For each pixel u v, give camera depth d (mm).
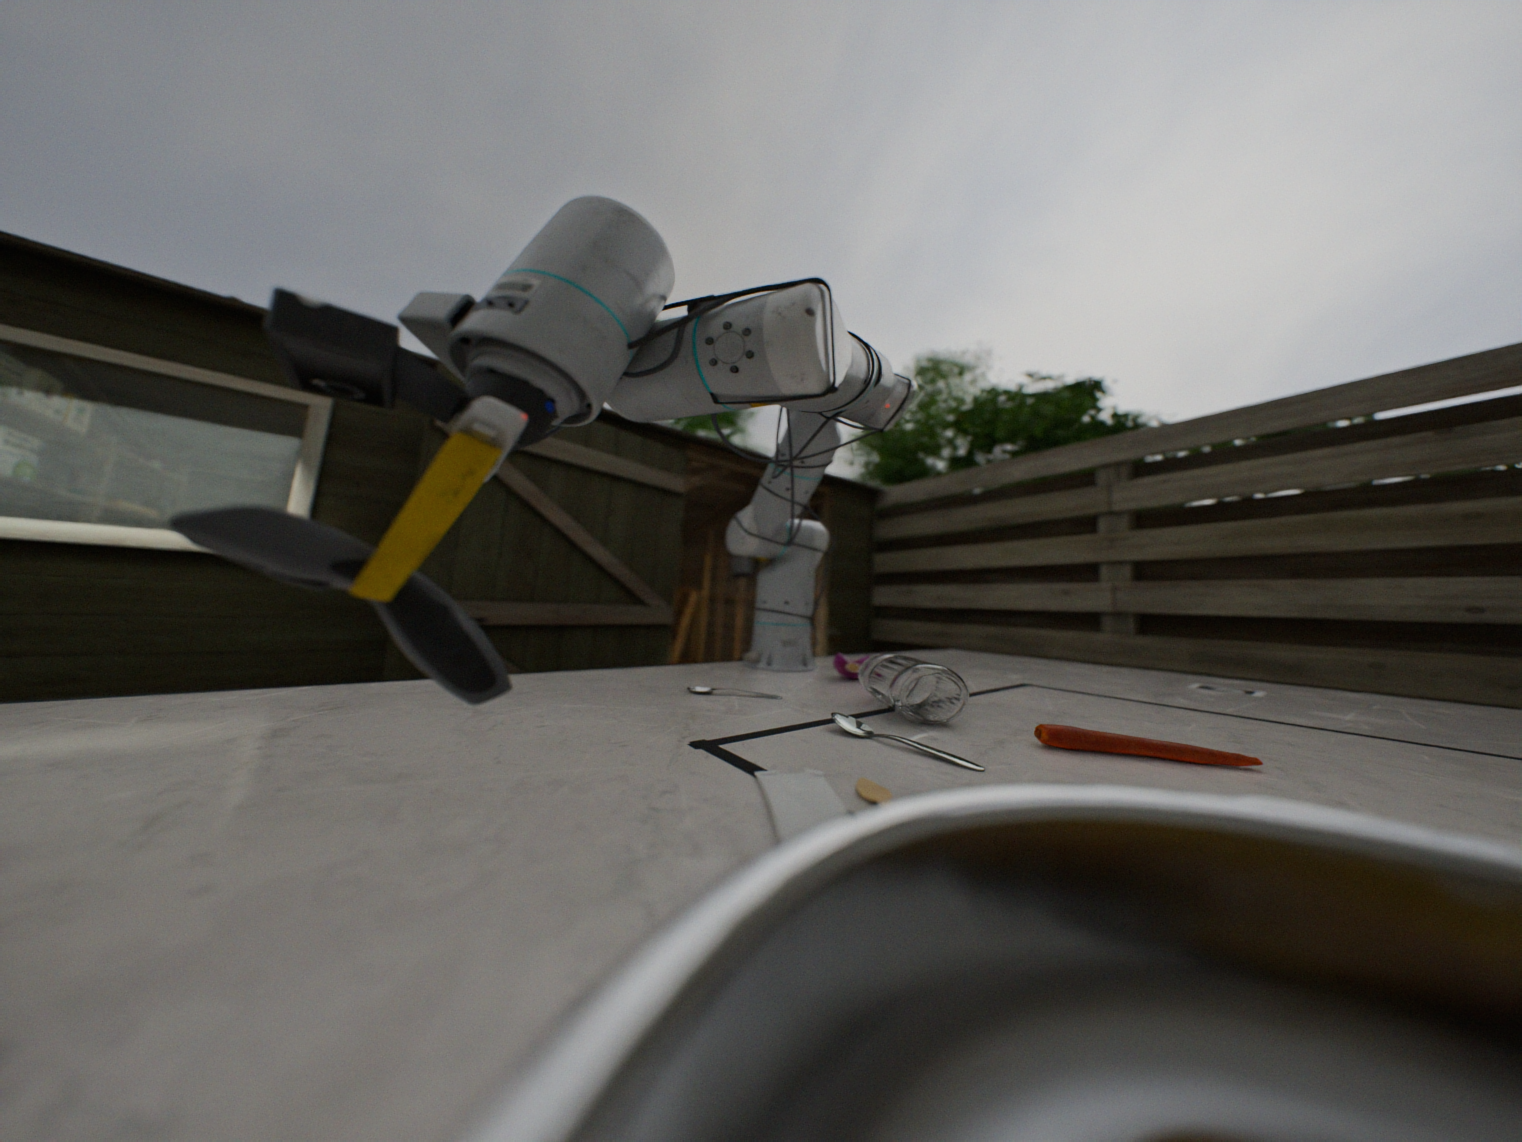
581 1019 59
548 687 618
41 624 967
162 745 341
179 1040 122
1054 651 1811
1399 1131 105
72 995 134
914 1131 99
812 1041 93
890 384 567
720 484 3572
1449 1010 113
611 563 1596
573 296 275
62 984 137
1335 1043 118
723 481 3591
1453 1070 110
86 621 1002
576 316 274
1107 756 407
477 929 166
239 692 519
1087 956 131
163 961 147
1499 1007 110
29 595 961
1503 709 751
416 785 288
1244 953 128
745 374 333
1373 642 1271
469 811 256
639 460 1723
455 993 139
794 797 283
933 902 120
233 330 1165
